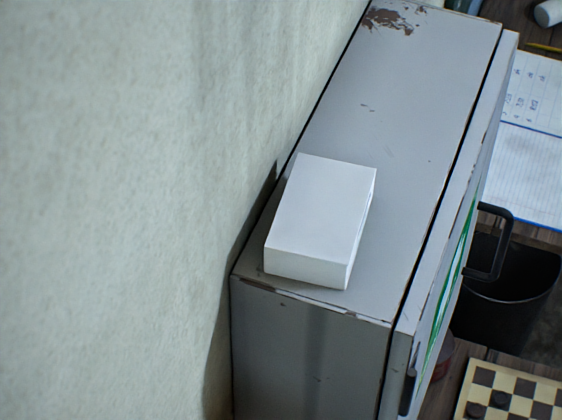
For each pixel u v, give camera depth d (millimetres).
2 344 436
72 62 425
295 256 735
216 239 705
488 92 896
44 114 415
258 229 785
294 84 789
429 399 1759
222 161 667
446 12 960
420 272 767
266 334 792
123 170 512
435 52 922
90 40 435
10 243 418
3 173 396
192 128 593
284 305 756
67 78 425
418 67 908
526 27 1971
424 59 915
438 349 1159
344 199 766
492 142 1005
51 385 499
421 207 803
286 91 772
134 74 491
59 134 433
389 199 807
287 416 872
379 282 755
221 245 721
